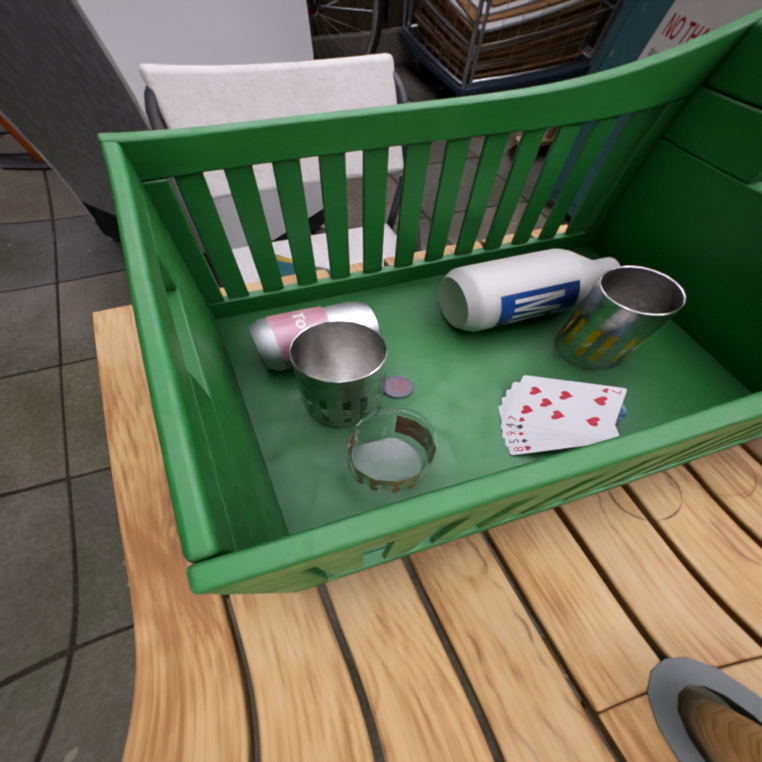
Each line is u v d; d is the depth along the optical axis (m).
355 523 0.150
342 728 0.298
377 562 0.324
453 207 0.454
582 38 2.228
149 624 0.328
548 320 0.506
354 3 2.412
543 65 2.243
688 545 0.374
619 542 0.374
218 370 0.330
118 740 0.834
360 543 0.148
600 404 0.395
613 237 0.544
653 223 0.485
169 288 0.296
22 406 1.214
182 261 0.392
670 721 0.311
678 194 0.447
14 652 0.901
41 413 1.203
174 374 0.186
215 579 0.138
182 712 0.302
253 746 0.303
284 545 0.145
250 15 1.007
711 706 0.311
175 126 0.701
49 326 1.386
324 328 0.365
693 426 0.176
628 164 0.467
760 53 0.386
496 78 2.146
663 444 0.172
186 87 0.679
